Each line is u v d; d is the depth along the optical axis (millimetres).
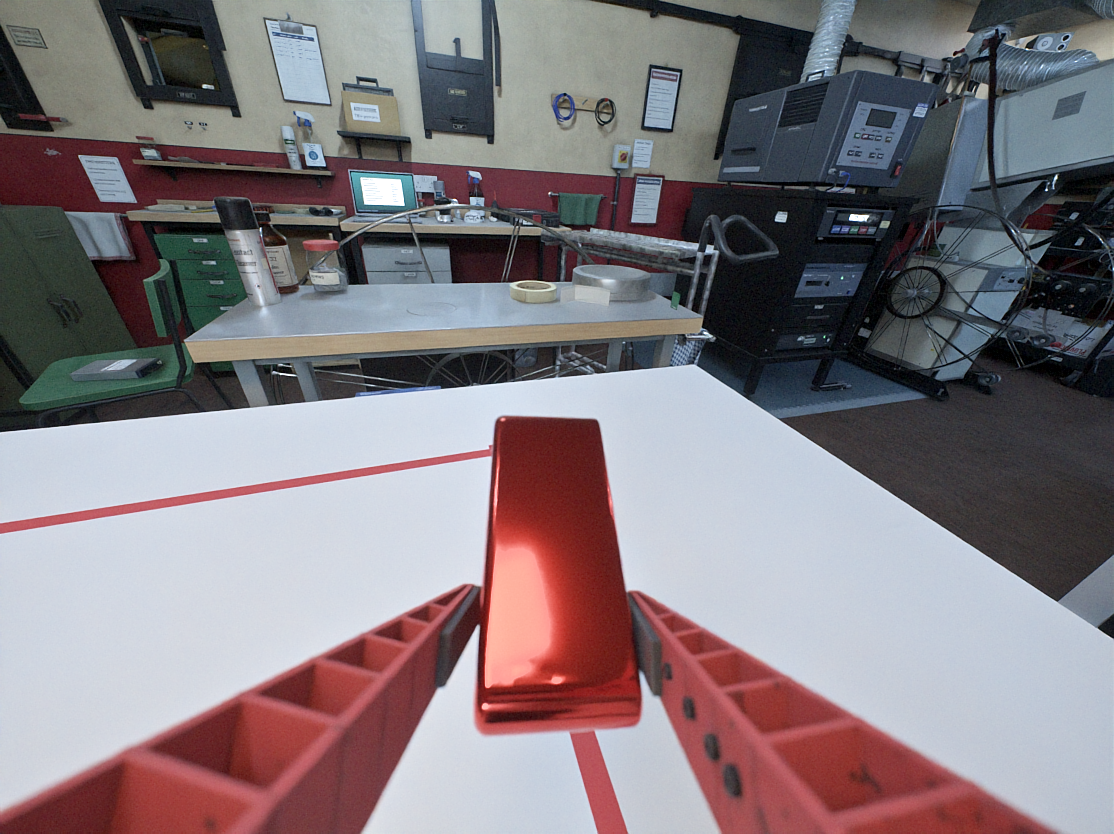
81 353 1852
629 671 72
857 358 3024
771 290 2075
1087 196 2971
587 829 177
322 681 50
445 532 323
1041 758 209
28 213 1677
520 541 86
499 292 891
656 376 620
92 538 300
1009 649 261
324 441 424
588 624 76
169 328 1256
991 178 2176
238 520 323
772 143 2052
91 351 1906
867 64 2731
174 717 206
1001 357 3335
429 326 659
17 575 271
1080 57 2095
